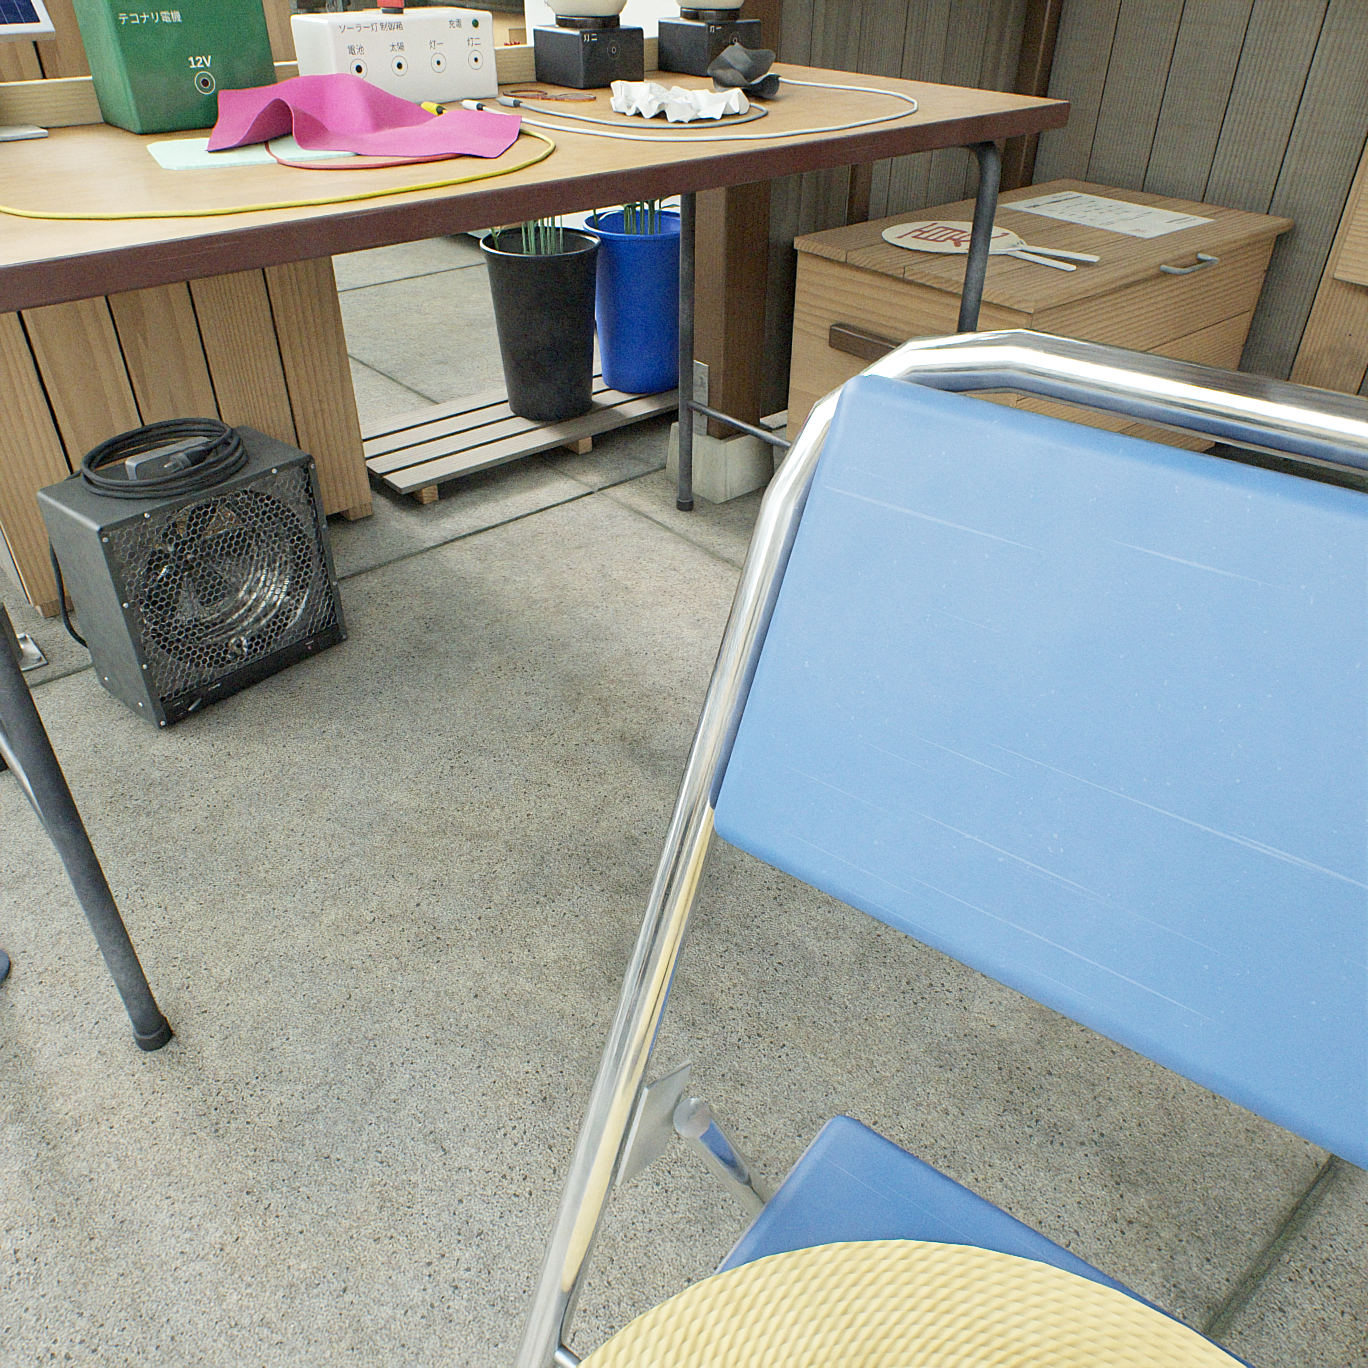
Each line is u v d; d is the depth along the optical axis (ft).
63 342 5.076
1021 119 4.093
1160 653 0.970
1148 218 6.264
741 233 6.014
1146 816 0.985
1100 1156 3.232
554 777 4.619
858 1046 3.539
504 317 7.067
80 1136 3.259
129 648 4.626
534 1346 1.479
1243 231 6.034
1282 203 6.374
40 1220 3.051
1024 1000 3.693
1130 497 0.975
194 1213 3.071
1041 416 1.033
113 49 3.340
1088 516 0.996
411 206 2.722
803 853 1.174
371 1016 3.620
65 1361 2.756
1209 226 6.123
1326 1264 2.977
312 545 5.125
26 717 2.781
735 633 1.239
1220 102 6.422
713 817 1.291
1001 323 5.145
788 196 6.321
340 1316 2.850
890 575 1.101
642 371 7.741
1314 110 6.082
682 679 5.210
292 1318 2.845
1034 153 7.374
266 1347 2.787
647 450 7.396
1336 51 5.904
